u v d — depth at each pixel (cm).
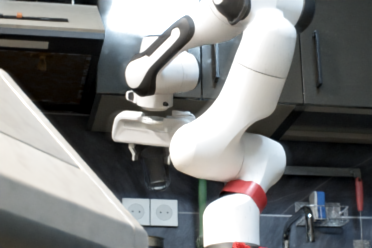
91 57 264.9
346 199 307.8
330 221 297.6
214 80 276.6
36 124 88.7
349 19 292.9
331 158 311.9
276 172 196.9
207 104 279.6
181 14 283.1
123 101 276.5
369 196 309.6
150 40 231.8
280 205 303.2
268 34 186.4
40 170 76.0
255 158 193.7
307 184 307.3
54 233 71.2
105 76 272.0
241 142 193.0
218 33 209.6
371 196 309.8
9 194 68.0
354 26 292.3
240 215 187.5
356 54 289.0
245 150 192.9
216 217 188.1
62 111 301.2
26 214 69.4
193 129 190.0
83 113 302.2
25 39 250.7
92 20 261.4
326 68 285.5
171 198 297.7
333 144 313.8
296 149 310.8
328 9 292.8
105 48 275.0
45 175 75.9
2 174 67.8
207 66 278.7
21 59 264.0
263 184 193.2
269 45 186.4
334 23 291.4
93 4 295.2
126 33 277.8
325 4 293.2
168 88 224.4
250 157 193.2
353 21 292.9
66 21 255.8
